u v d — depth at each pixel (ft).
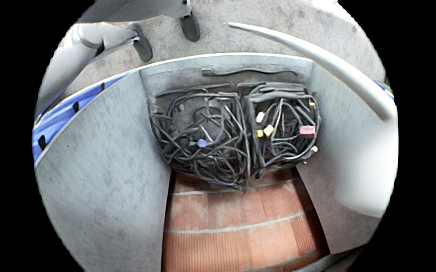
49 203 0.305
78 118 0.624
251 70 1.611
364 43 1.245
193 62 1.535
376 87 0.165
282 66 1.598
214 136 2.382
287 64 1.572
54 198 0.352
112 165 0.980
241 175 1.671
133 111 1.409
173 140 1.681
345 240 0.926
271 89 1.567
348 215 1.006
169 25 1.394
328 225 1.340
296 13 1.251
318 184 1.715
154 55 1.660
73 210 0.471
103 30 0.659
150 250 1.225
